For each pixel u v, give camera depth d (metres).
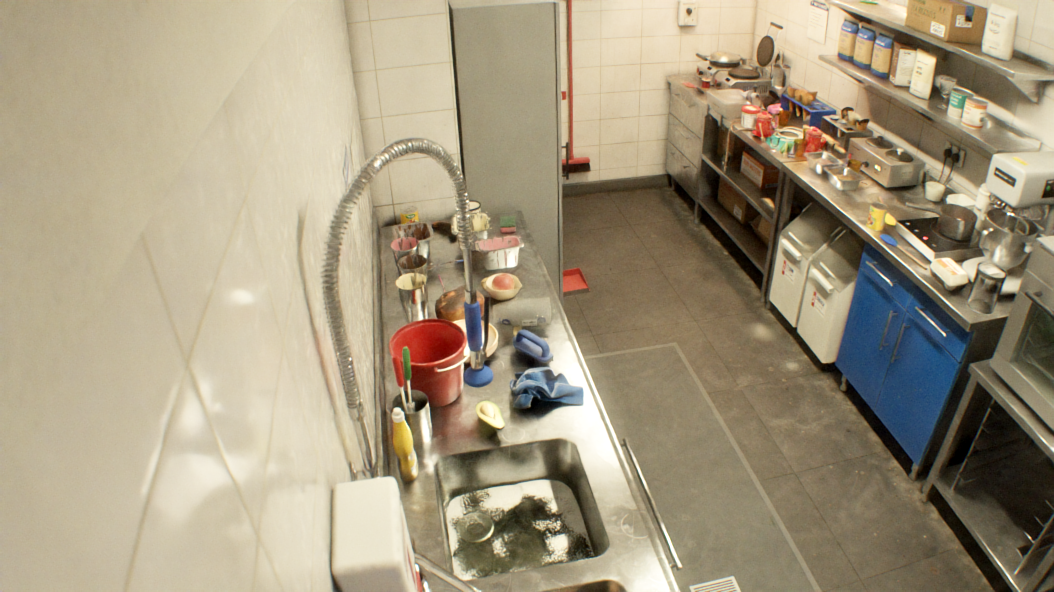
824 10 3.933
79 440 0.309
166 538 0.395
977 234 2.709
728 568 2.551
